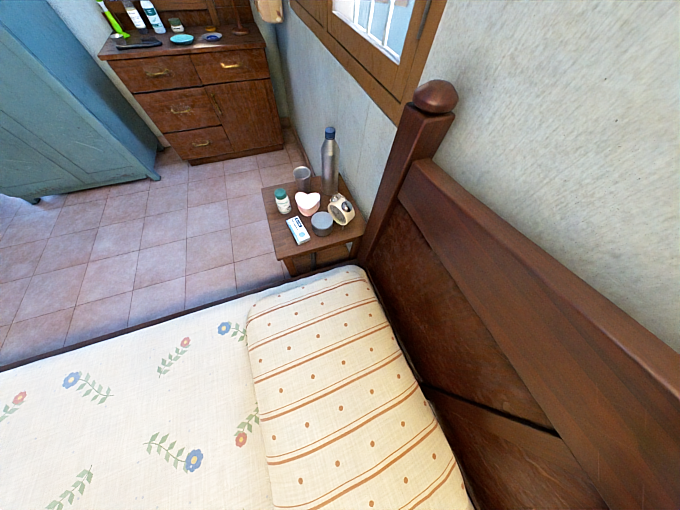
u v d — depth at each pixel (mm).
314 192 818
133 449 452
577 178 200
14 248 1257
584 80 178
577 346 190
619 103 165
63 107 1064
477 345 334
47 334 1017
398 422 385
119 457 446
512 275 231
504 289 245
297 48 1023
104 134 1212
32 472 432
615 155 174
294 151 1826
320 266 1047
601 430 191
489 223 252
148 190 1536
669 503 161
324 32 668
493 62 240
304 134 1490
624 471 183
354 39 512
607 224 189
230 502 410
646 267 175
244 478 427
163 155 1750
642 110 156
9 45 854
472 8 244
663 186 156
